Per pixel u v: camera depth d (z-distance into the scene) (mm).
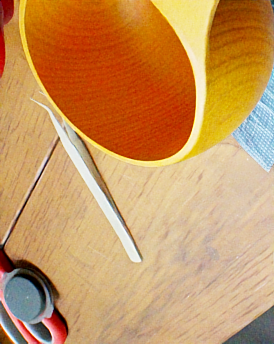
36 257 495
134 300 448
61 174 427
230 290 386
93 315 488
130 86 305
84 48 298
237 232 360
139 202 396
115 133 286
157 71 309
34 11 269
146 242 410
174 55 306
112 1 302
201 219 372
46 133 416
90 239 443
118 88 303
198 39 223
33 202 462
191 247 388
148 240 408
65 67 289
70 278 482
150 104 302
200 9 216
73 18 293
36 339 542
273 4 279
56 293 504
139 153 275
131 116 296
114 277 449
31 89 403
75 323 509
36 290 495
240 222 355
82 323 503
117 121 292
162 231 396
